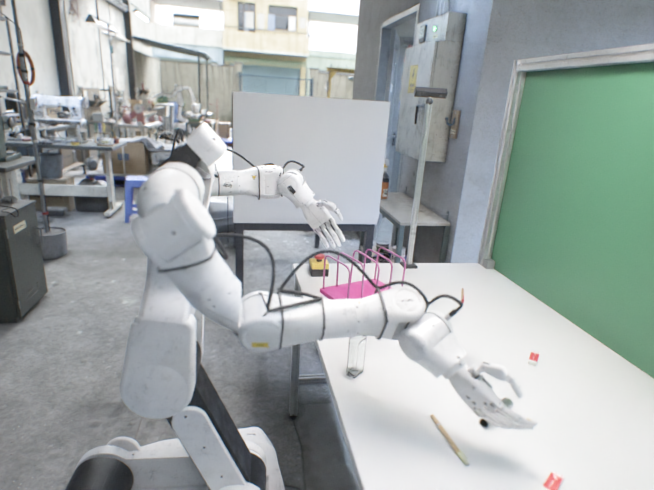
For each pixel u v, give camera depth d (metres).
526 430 1.015
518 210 1.849
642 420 1.077
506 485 0.863
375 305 0.943
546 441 0.986
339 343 1.322
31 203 2.932
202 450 1.130
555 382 1.203
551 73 1.658
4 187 3.640
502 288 1.810
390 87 4.460
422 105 2.803
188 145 0.900
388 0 4.098
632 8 2.480
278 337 0.894
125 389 1.011
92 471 1.191
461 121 2.684
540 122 1.717
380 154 2.666
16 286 2.761
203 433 1.114
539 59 1.661
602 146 1.427
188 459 1.292
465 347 1.347
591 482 0.885
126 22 12.086
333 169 2.641
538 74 1.729
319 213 1.537
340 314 0.924
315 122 2.535
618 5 2.463
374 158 2.667
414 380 1.169
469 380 0.899
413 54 2.992
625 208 1.342
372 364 1.228
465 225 2.744
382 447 0.936
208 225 0.765
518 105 1.837
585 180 1.495
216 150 0.909
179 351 0.997
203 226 0.740
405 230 3.617
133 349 0.982
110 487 1.169
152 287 0.986
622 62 1.310
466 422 1.027
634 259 1.312
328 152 2.603
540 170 1.716
